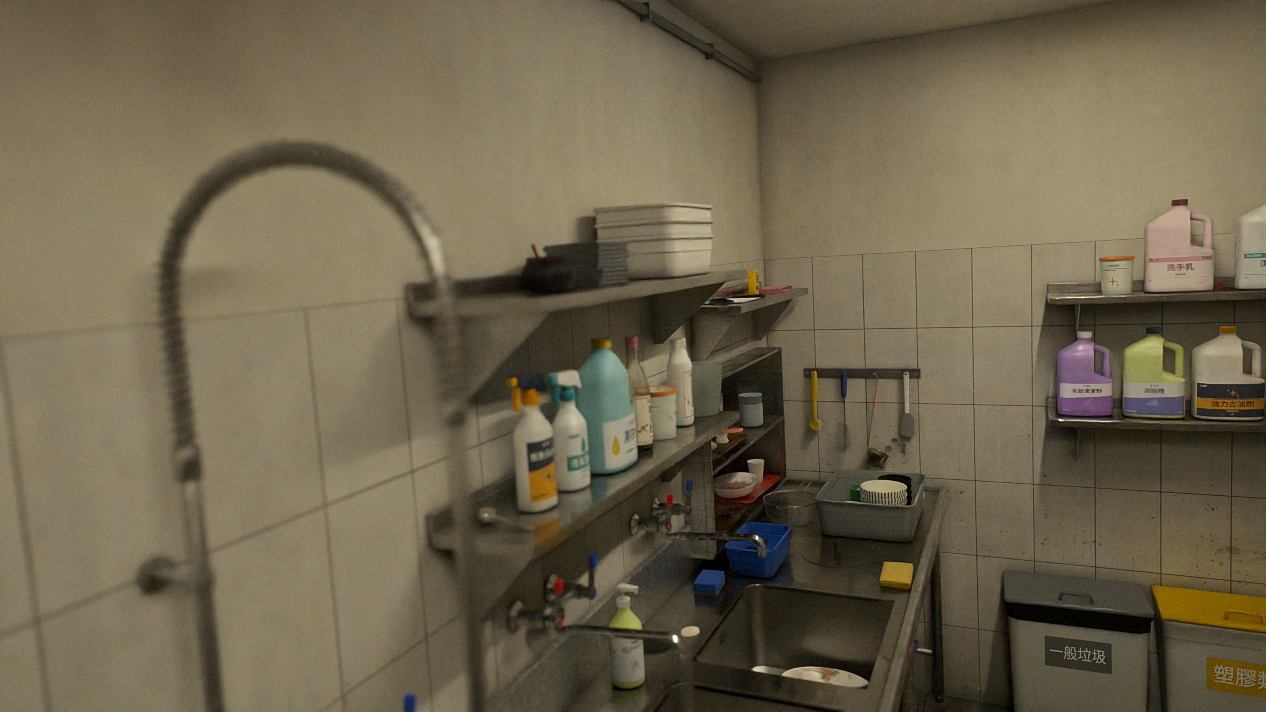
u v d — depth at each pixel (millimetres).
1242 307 2837
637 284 1686
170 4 1042
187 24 1063
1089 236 2990
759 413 3172
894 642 2091
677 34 2544
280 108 1191
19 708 885
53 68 918
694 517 2610
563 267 1506
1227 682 2758
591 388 1783
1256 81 2749
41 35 908
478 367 1494
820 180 3348
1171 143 2859
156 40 1025
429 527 1473
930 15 2871
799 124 3355
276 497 1179
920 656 3425
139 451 999
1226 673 2755
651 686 1944
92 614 951
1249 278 2668
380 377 1370
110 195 971
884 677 1928
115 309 974
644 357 2348
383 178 793
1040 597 2972
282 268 1191
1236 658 2737
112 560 970
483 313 1369
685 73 2658
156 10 1026
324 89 1267
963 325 3196
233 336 1116
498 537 1434
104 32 968
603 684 1966
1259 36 2732
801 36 3036
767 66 3379
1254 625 2704
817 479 3508
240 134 1130
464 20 1590
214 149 1094
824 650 2435
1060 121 2982
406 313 1430
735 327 3119
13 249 880
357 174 798
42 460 903
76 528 935
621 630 1710
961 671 3365
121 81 985
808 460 3513
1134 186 2917
